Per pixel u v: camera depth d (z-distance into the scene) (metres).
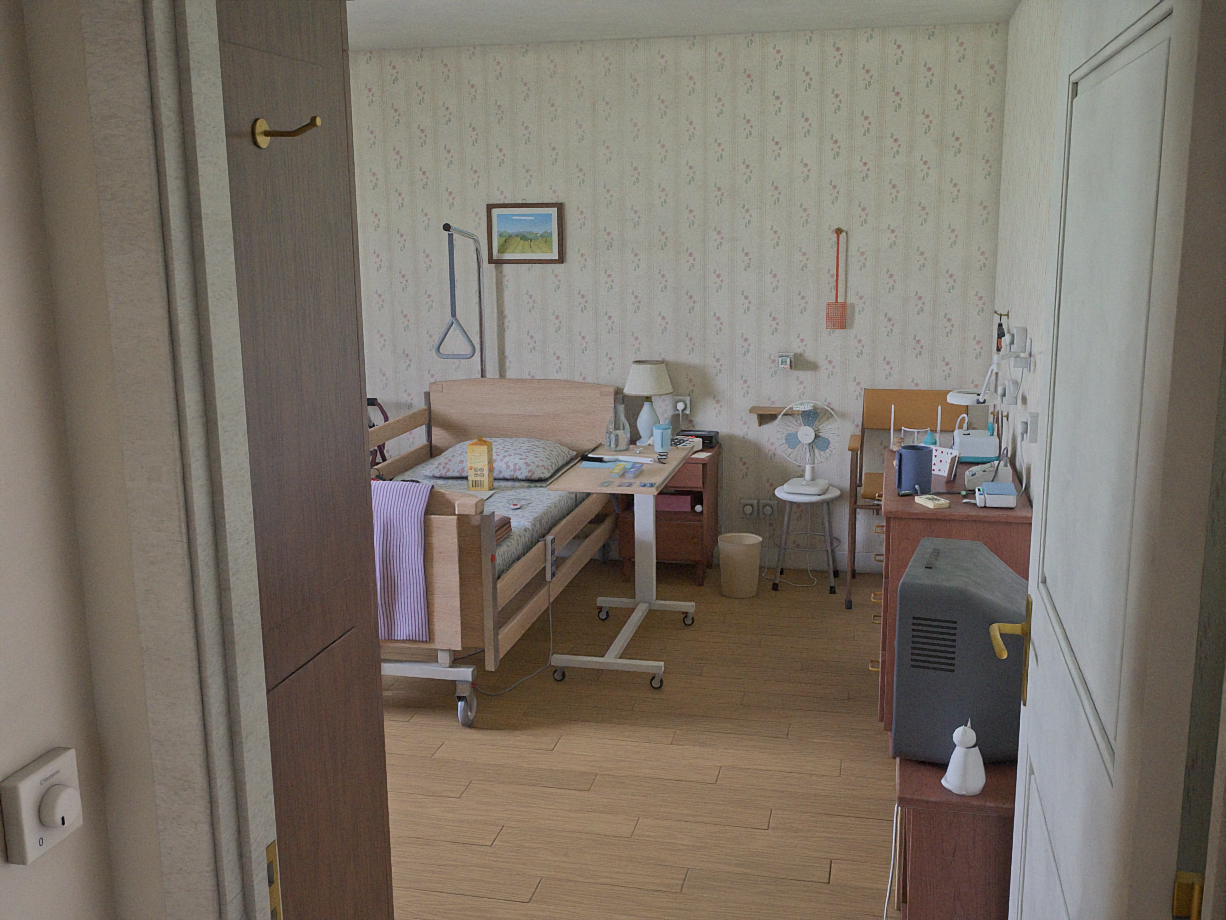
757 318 5.703
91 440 1.140
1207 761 1.656
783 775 3.729
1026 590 2.399
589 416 5.859
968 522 3.613
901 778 2.259
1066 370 1.677
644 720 4.148
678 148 5.630
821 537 5.843
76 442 1.144
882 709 3.808
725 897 3.065
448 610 4.022
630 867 3.212
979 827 2.183
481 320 5.913
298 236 1.587
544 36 5.471
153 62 1.048
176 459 1.112
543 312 5.933
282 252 1.547
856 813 3.488
